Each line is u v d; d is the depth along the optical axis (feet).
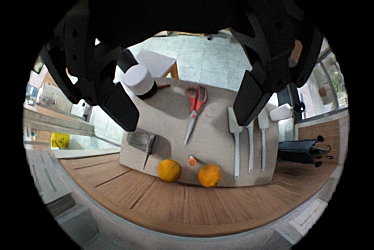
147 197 0.557
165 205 0.517
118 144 3.559
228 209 0.513
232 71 4.104
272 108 1.060
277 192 0.618
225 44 4.489
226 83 3.978
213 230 0.301
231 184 0.912
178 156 0.977
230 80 4.009
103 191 0.404
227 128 1.020
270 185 0.854
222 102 1.070
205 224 0.364
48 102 1.071
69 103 3.603
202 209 0.524
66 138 3.315
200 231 0.297
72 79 4.500
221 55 4.291
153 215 0.385
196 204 0.587
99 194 0.346
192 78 4.015
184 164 0.963
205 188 0.895
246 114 0.184
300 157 1.026
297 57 2.553
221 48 4.402
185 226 0.333
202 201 0.636
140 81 0.742
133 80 0.744
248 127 0.986
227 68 4.131
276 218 0.252
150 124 1.034
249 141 0.992
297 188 0.514
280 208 0.337
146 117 1.047
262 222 0.271
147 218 0.338
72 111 3.900
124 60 1.040
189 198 0.667
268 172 0.914
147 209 0.425
